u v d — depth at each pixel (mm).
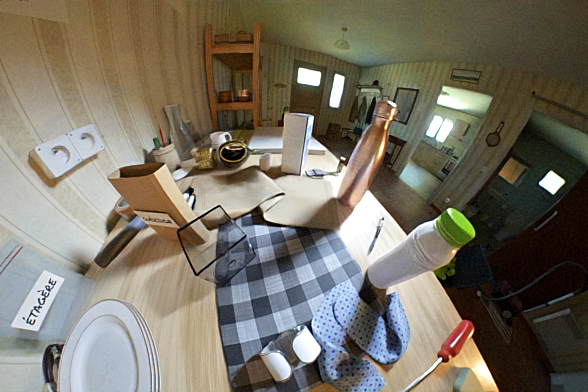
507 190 988
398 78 1762
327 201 305
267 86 2578
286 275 171
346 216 288
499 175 1157
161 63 212
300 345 75
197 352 64
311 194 323
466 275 523
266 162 381
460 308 447
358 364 69
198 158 313
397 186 2018
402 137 1961
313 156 550
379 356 78
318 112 3375
